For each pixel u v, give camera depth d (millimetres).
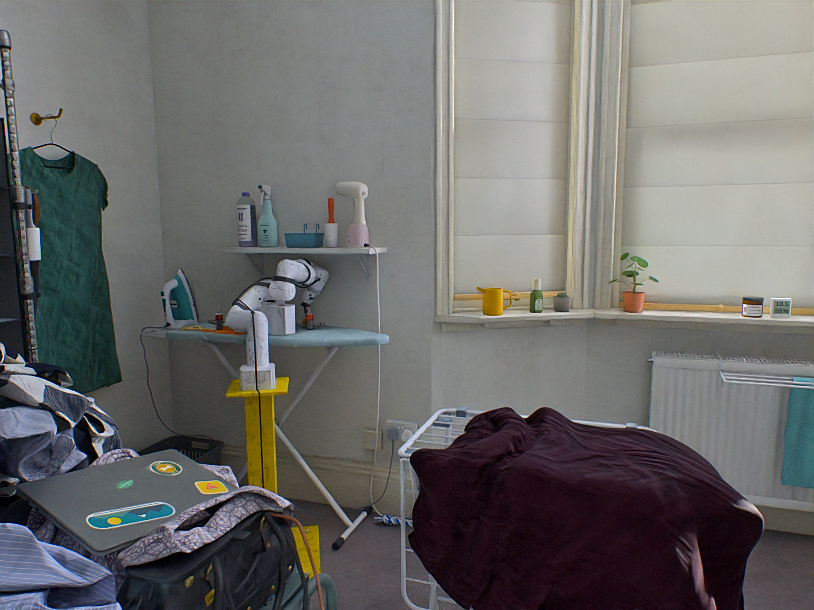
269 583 955
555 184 2633
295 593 1000
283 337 2403
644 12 2515
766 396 2401
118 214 2715
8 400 1049
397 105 2485
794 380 2303
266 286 2373
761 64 2399
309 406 2819
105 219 2648
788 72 2372
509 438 1349
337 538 2458
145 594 795
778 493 2431
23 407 950
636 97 2566
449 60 2413
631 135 2591
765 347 2501
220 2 2699
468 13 2453
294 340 2371
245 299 2329
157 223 2945
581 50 2534
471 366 2628
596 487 1179
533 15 2516
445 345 2588
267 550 966
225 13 2697
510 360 2667
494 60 2502
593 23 2527
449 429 1547
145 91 2839
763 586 2163
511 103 2543
